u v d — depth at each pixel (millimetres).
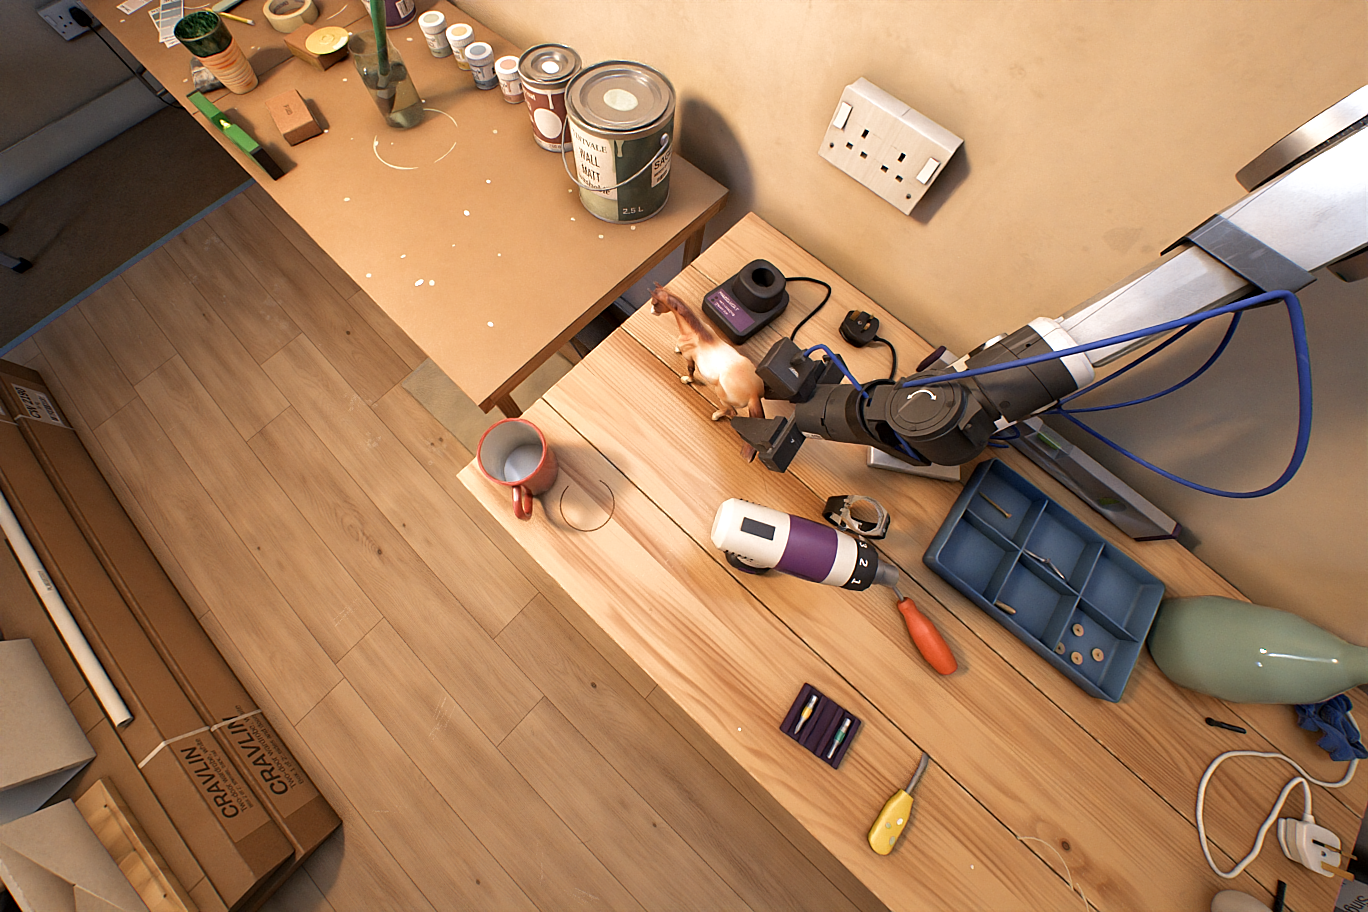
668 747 1132
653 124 552
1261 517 492
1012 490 584
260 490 1299
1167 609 520
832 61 487
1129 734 499
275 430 1357
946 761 488
